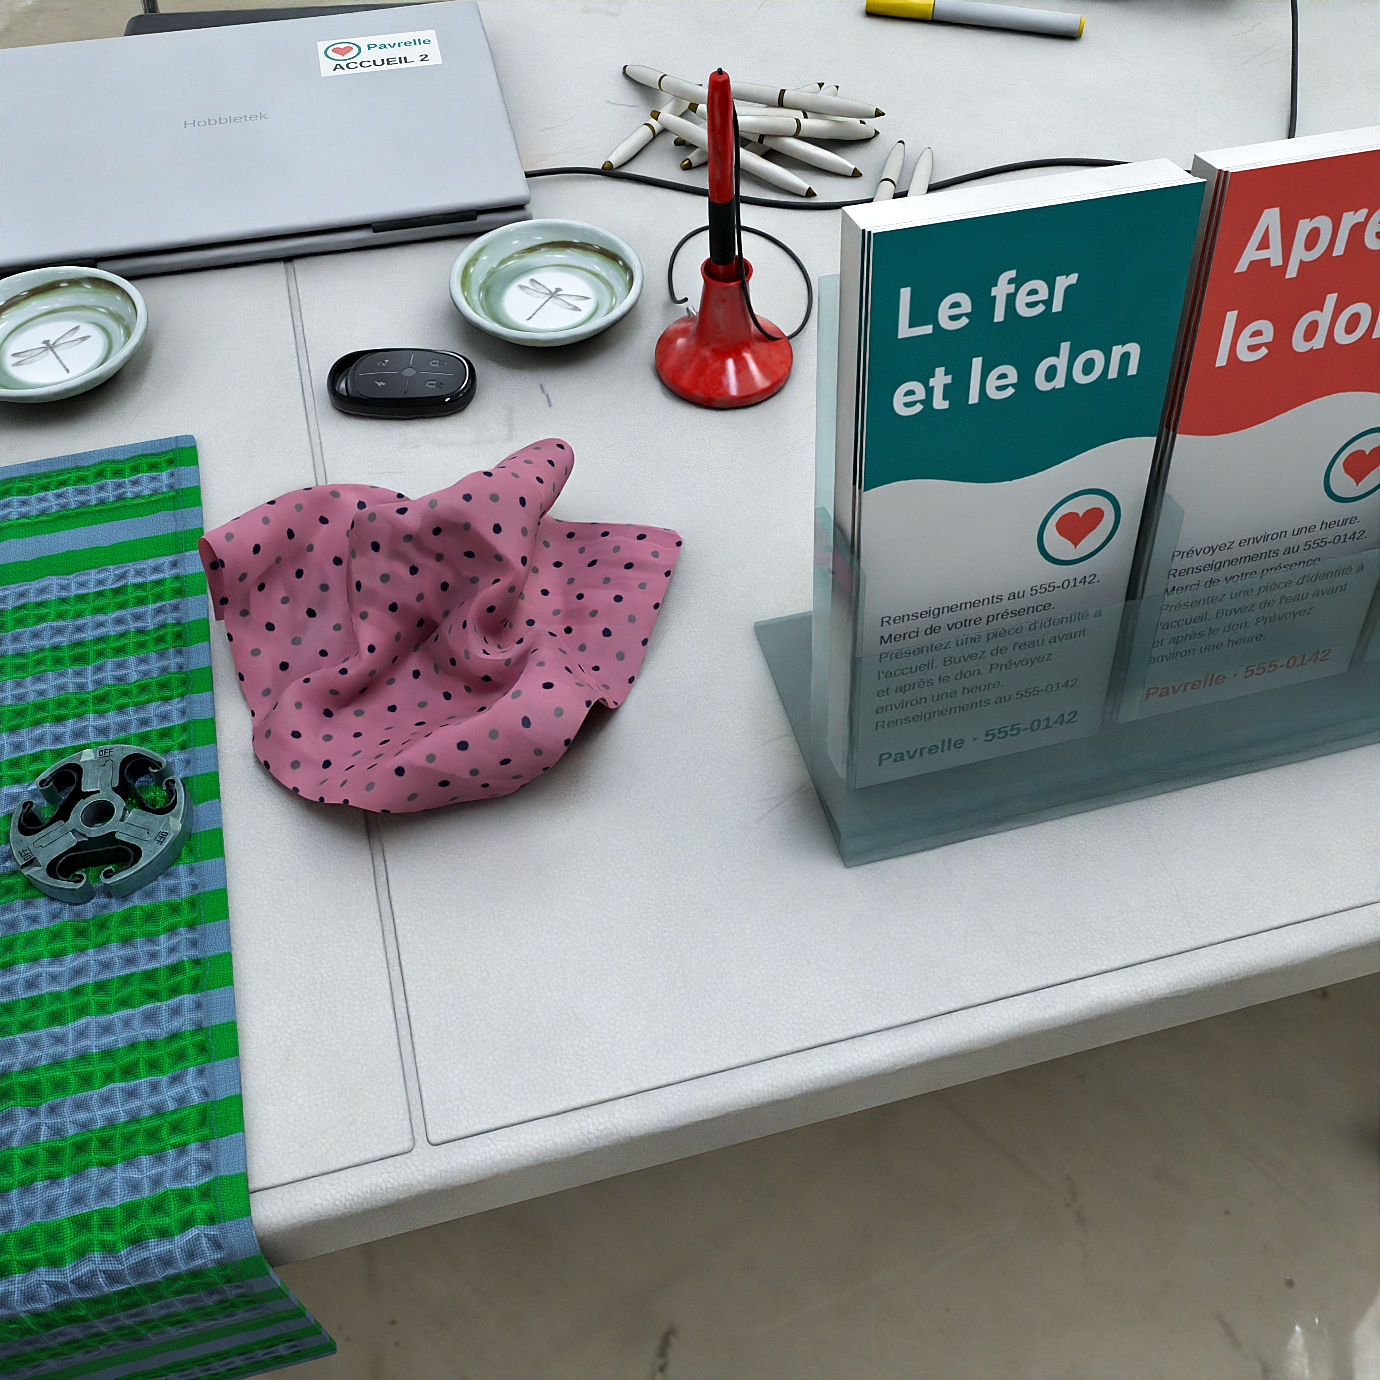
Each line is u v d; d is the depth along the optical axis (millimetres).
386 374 652
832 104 771
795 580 591
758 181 770
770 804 522
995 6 865
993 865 507
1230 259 404
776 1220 1147
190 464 625
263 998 473
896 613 454
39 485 616
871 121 809
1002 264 382
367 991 475
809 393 664
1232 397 437
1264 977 493
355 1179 438
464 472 629
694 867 506
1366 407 454
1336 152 393
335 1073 457
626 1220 1146
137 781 522
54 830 496
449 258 725
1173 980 483
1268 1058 1237
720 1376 1076
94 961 477
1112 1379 1077
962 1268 1126
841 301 396
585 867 505
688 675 559
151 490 615
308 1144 443
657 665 562
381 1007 471
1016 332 397
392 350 665
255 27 826
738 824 517
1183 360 426
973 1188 1165
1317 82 840
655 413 654
